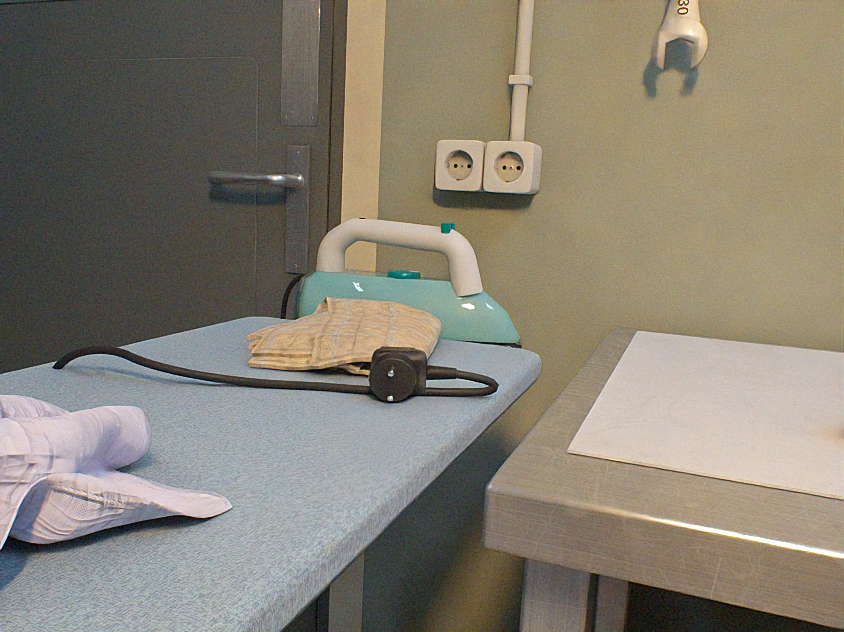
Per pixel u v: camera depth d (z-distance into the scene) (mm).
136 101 1227
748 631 952
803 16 834
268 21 1119
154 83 1209
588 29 920
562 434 501
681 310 927
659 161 911
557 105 947
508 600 1071
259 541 329
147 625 263
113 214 1279
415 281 882
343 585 1174
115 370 611
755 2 849
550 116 952
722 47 868
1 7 1308
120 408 388
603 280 957
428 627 1127
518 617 1069
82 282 1326
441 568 1104
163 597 281
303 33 1099
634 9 897
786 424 544
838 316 863
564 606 432
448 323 863
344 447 456
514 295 1003
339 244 919
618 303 954
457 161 977
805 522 378
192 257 1230
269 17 1117
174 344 721
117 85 1237
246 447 447
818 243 860
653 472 438
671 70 892
